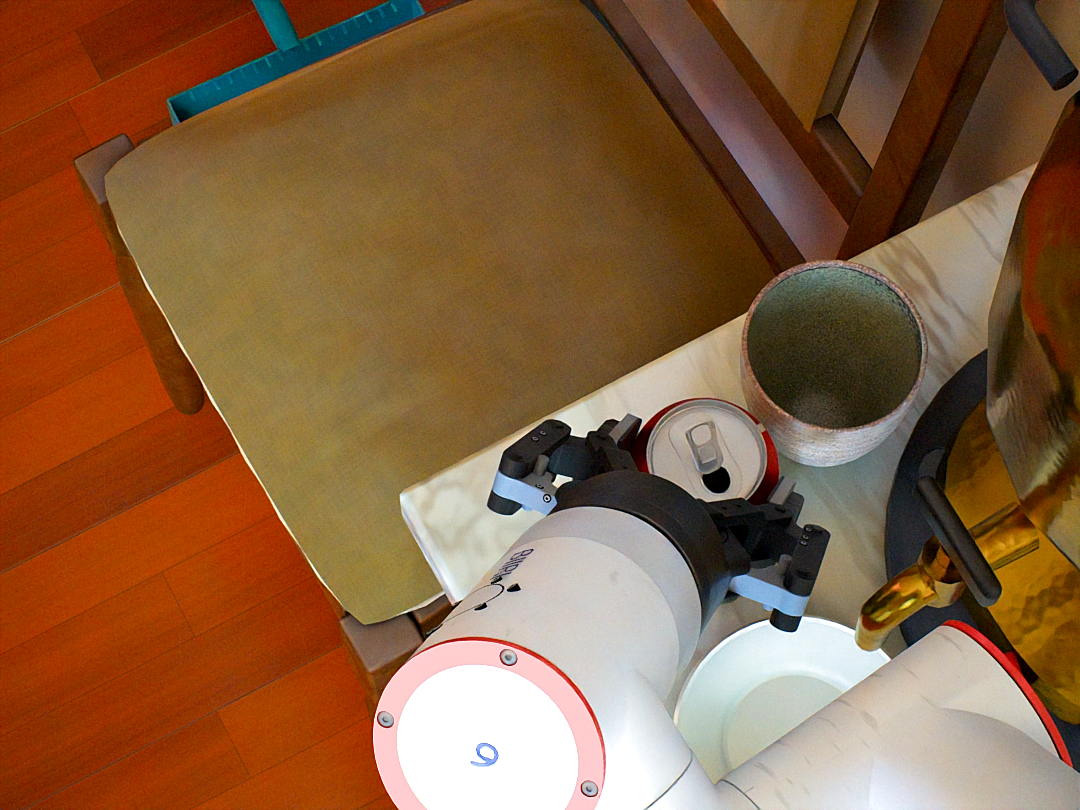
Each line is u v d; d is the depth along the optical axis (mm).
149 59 2246
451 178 1652
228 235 1646
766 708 1133
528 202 1646
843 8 1436
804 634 1137
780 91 1558
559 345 1610
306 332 1615
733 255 1661
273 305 1624
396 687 802
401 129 1669
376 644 1586
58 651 2030
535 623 806
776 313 1139
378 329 1611
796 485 1180
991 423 965
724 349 1208
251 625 2039
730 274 1650
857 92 1702
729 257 1658
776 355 1166
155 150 1703
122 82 2237
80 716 2008
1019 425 924
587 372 1608
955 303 1217
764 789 838
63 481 2088
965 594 1113
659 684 855
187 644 2032
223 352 1634
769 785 839
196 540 2068
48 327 2143
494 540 1170
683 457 1072
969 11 1310
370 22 2206
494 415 1594
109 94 2232
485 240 1634
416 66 1697
